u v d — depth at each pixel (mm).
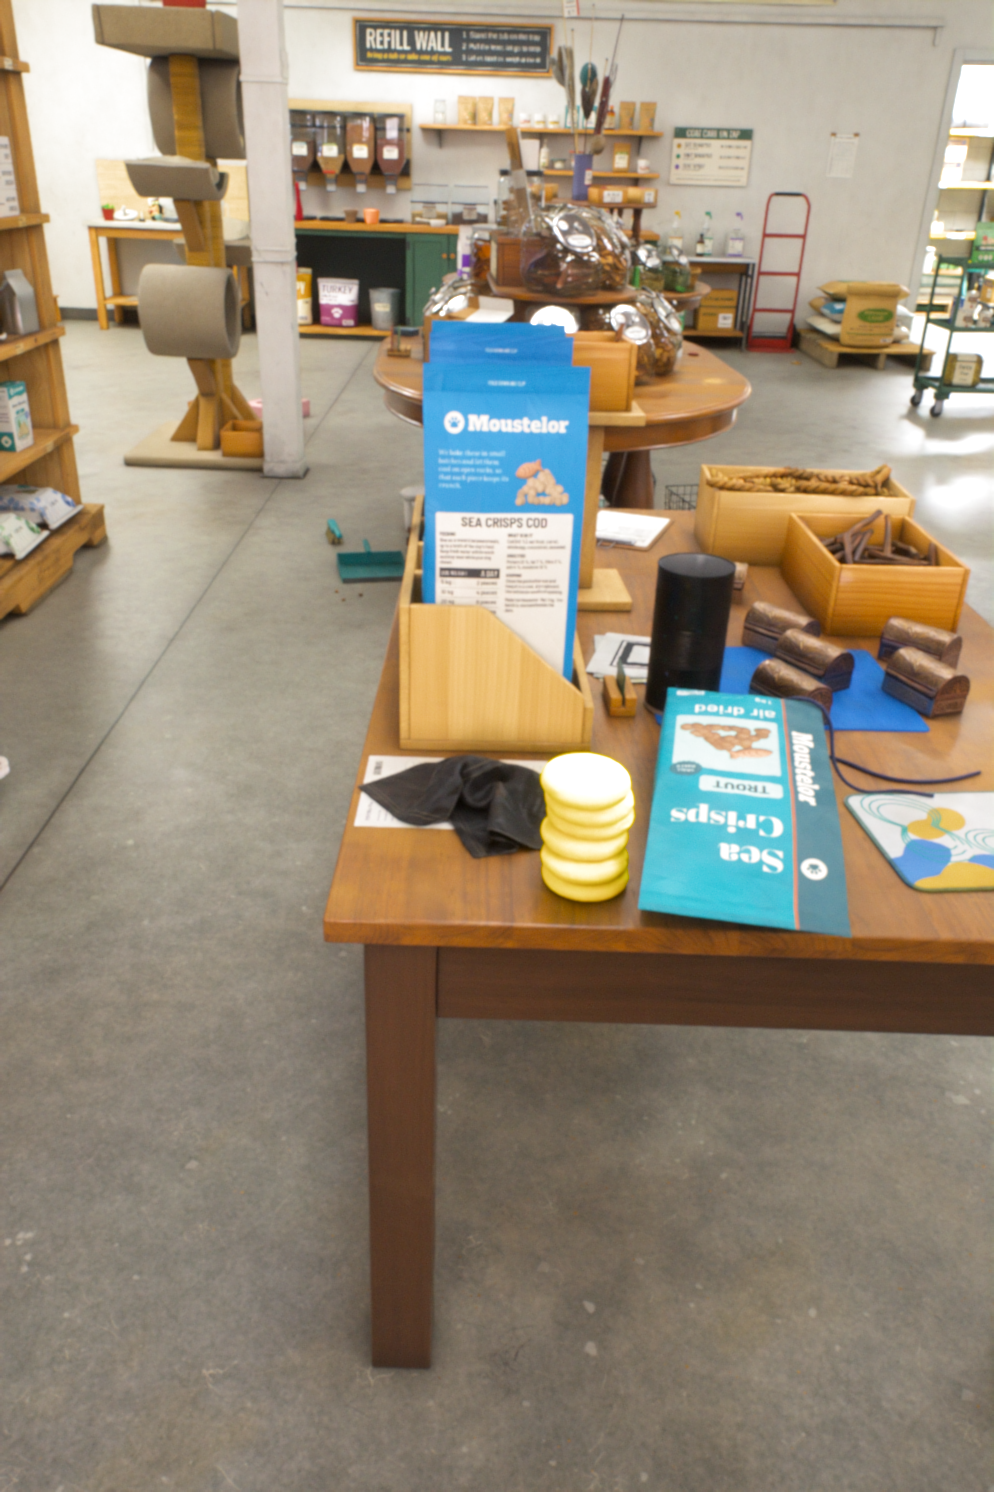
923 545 1969
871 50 9014
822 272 9718
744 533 2133
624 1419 1427
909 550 1937
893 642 1735
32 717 3099
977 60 9038
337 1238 1646
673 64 9061
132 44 4753
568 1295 1576
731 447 6332
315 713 3175
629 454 4004
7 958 2185
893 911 1165
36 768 2848
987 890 1203
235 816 2672
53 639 3588
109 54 9074
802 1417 1438
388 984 1201
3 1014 2046
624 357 1759
